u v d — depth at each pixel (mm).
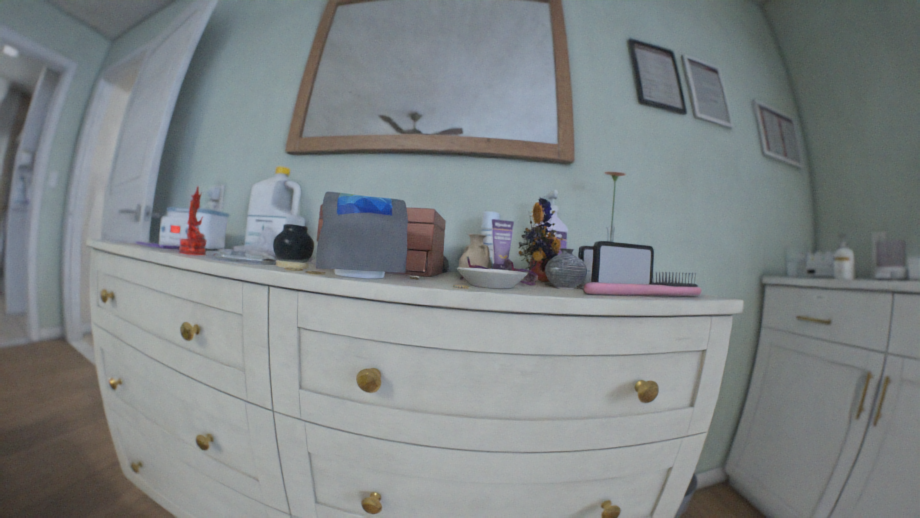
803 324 547
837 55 462
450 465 368
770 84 797
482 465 365
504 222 658
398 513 374
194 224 485
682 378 358
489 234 765
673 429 346
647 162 829
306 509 376
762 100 799
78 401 626
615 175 719
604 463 351
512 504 364
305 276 383
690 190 813
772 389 623
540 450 360
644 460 346
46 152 825
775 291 697
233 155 927
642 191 826
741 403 748
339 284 379
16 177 800
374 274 431
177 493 405
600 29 862
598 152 841
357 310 388
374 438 378
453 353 384
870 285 306
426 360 386
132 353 419
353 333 387
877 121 357
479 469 364
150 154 722
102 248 428
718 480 720
